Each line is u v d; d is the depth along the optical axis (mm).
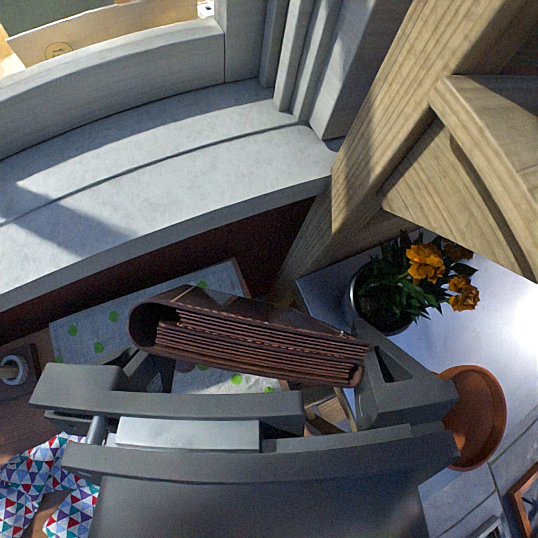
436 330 451
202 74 247
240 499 59
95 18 341
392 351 112
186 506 58
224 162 249
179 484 62
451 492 1034
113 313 404
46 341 379
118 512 56
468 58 105
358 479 60
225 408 74
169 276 480
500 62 113
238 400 76
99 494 60
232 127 254
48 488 310
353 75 189
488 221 141
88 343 387
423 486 373
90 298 425
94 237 221
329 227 308
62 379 82
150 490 60
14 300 220
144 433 71
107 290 428
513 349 457
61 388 79
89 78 199
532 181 98
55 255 213
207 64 239
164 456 64
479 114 105
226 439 70
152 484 62
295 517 55
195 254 451
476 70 115
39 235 213
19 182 217
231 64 249
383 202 229
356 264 469
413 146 177
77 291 389
